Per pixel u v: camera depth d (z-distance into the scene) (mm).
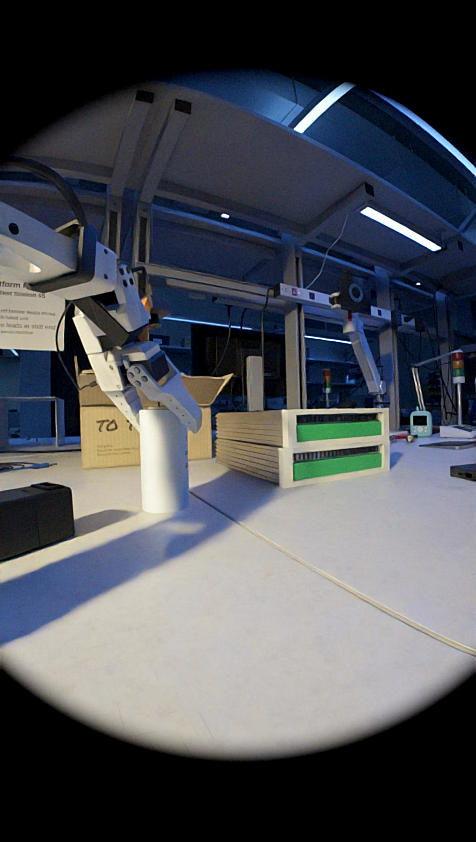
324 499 338
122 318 255
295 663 108
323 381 1514
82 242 194
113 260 232
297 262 1170
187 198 855
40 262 180
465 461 533
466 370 1217
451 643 109
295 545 221
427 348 5744
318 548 214
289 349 1168
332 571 180
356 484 403
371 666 103
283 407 3896
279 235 4524
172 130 604
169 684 98
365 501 324
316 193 887
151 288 332
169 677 102
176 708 87
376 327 1474
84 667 103
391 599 146
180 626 133
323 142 2245
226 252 1251
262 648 118
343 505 313
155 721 81
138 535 245
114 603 149
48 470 554
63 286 214
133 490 400
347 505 313
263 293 1056
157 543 229
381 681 94
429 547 202
